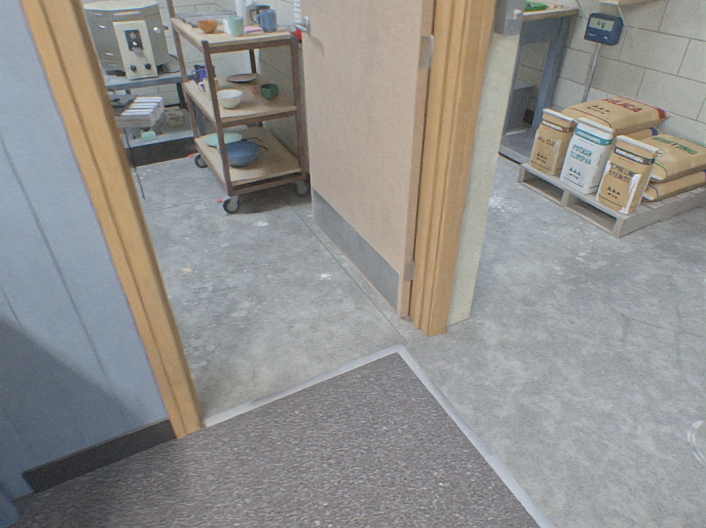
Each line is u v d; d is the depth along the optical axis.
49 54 0.905
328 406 1.697
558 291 2.199
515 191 2.974
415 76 1.473
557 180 2.826
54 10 0.879
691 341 1.943
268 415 1.667
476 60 1.364
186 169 3.242
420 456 1.541
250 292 2.201
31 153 0.993
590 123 2.570
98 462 1.498
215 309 2.109
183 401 1.522
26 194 1.031
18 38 0.889
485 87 1.460
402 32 1.470
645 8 2.888
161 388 1.447
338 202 2.283
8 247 1.066
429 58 1.453
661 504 1.414
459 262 1.839
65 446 1.420
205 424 1.639
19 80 0.922
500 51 1.416
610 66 3.180
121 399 1.426
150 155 3.428
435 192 1.631
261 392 1.746
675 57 2.817
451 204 1.620
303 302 2.144
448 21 1.329
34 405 1.301
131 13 2.812
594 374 1.808
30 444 1.360
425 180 1.665
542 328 2.006
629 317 2.058
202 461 1.530
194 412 1.569
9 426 1.299
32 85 0.935
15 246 1.072
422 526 1.366
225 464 1.521
